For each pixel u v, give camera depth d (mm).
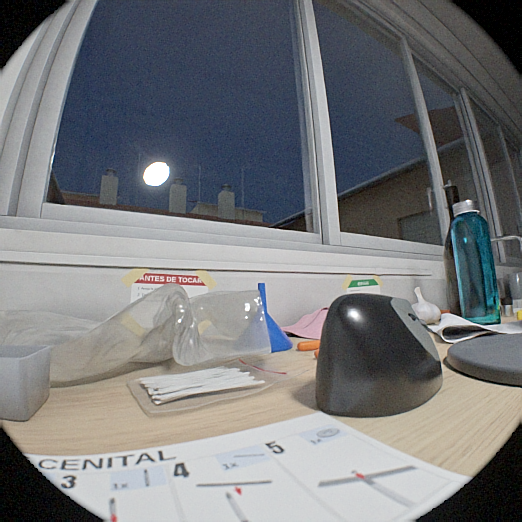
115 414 142
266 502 75
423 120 1204
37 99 456
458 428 109
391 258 783
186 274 485
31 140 461
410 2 1272
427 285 857
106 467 90
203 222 607
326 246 718
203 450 107
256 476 89
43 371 148
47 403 148
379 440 110
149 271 455
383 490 75
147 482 83
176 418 141
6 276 351
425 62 1462
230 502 75
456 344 241
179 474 90
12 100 396
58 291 383
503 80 1781
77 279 399
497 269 1217
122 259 432
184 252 490
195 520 66
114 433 120
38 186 458
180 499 76
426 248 983
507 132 2138
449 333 362
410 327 167
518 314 386
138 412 147
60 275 388
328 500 74
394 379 137
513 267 1364
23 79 421
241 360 256
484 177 1573
